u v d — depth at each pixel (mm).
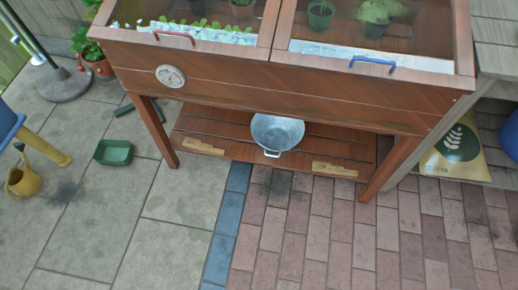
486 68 785
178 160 1574
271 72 851
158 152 1636
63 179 1555
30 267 1342
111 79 1500
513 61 797
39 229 1426
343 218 1460
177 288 1303
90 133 1695
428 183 1552
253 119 1411
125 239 1405
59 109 1778
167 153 1439
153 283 1312
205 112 1548
